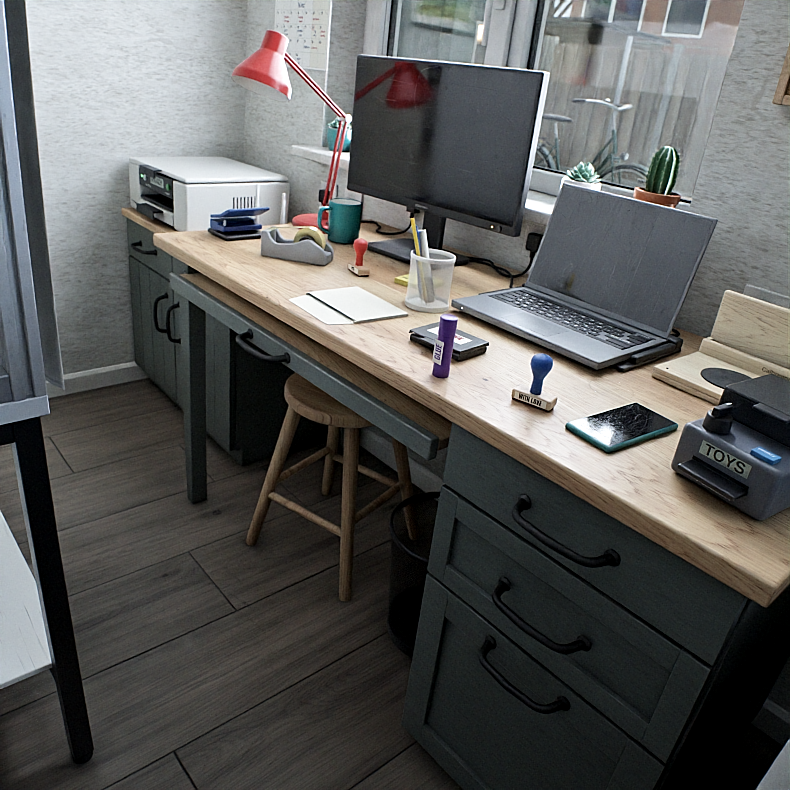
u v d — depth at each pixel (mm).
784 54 1056
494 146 1344
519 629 893
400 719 1276
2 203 710
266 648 1399
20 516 1690
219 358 1866
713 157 1181
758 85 1097
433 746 1113
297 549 1699
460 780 1075
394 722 1268
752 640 776
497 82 1302
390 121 1525
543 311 1206
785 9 1039
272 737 1210
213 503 1835
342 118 1658
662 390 990
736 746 1286
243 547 1683
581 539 780
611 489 722
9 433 817
